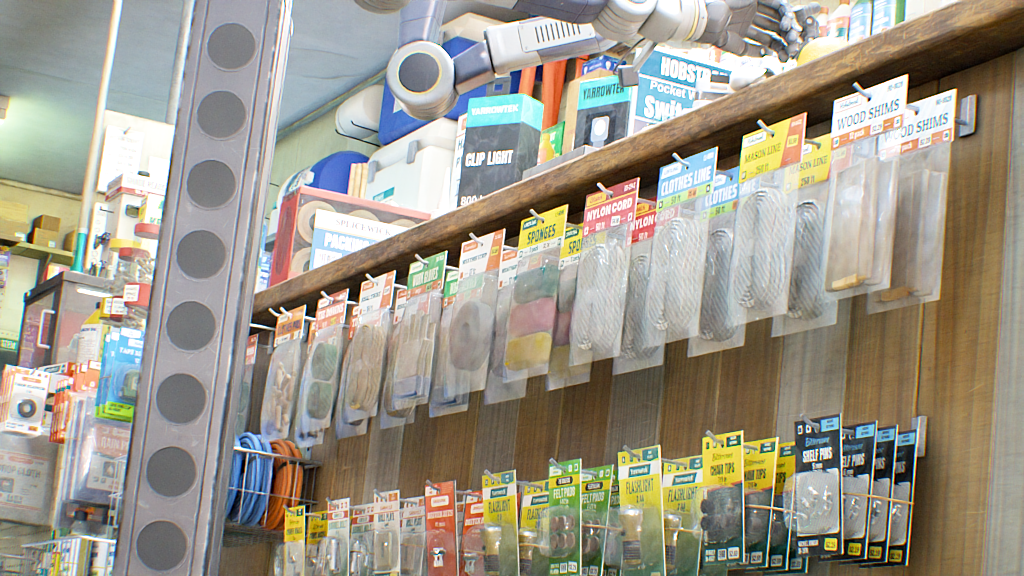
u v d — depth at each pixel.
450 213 3.444
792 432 2.604
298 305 4.077
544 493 2.988
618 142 2.985
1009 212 2.309
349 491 3.791
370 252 3.712
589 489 2.833
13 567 5.678
